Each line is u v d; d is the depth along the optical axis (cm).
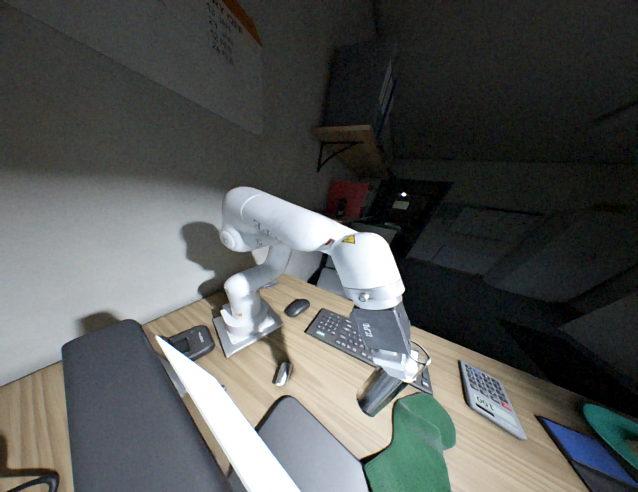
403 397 35.4
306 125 64.0
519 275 214.5
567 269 190.4
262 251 75.5
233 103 39.7
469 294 206.2
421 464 25.9
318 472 23.4
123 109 27.0
